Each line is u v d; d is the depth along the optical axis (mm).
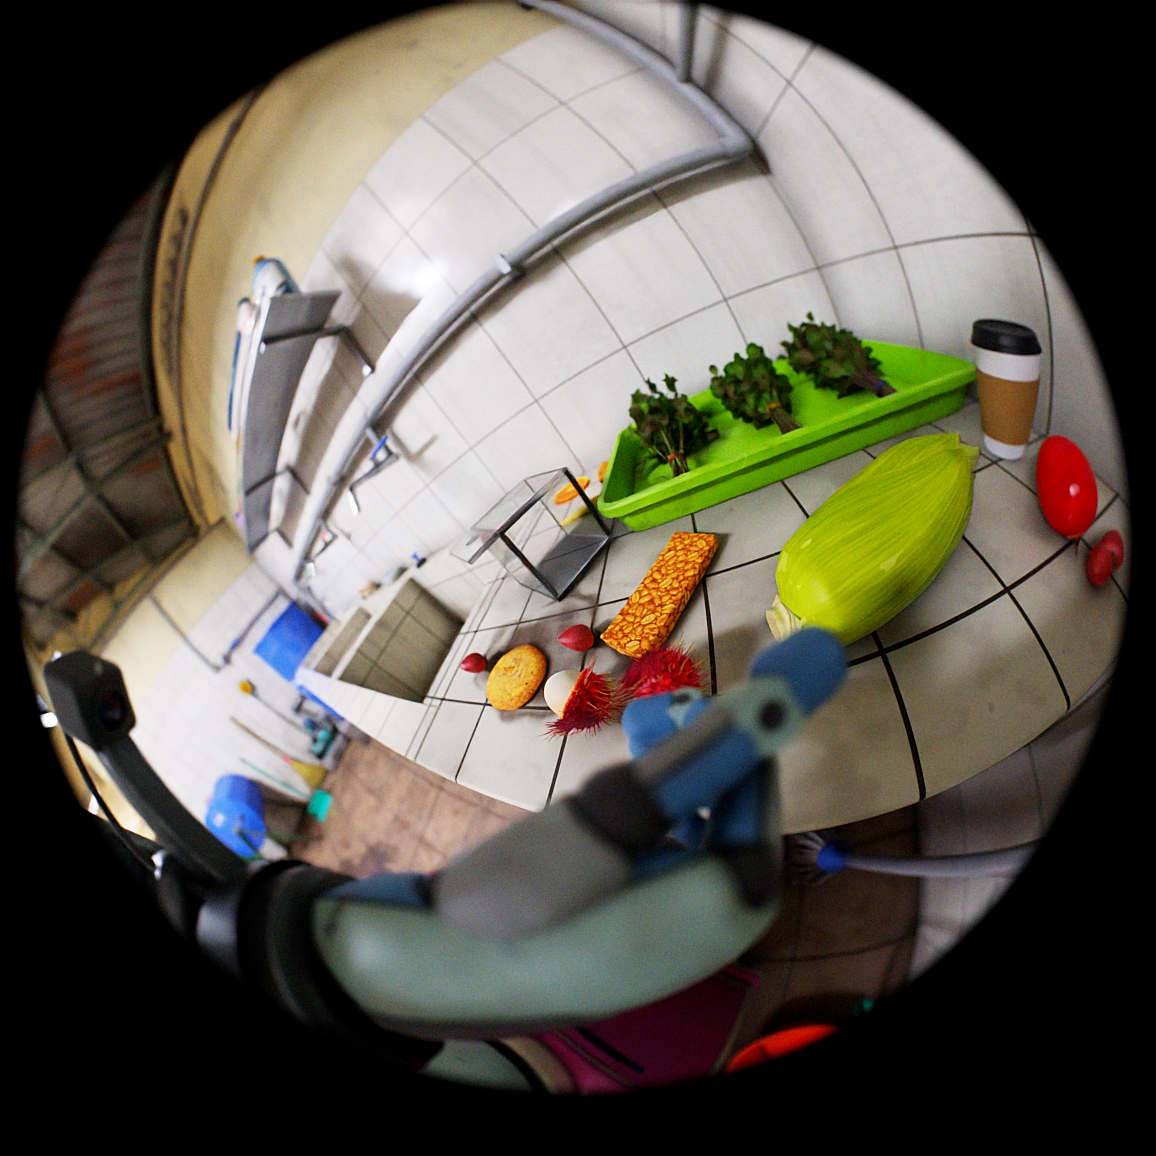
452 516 778
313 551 1184
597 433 550
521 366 491
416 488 742
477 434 604
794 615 114
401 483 743
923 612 83
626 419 520
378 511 843
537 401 532
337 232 289
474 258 357
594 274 358
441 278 386
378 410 554
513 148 196
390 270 371
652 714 72
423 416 596
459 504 745
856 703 85
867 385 202
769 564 184
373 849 785
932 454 80
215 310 367
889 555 82
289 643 1470
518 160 215
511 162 218
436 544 872
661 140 159
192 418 800
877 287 159
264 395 411
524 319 430
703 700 68
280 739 1390
